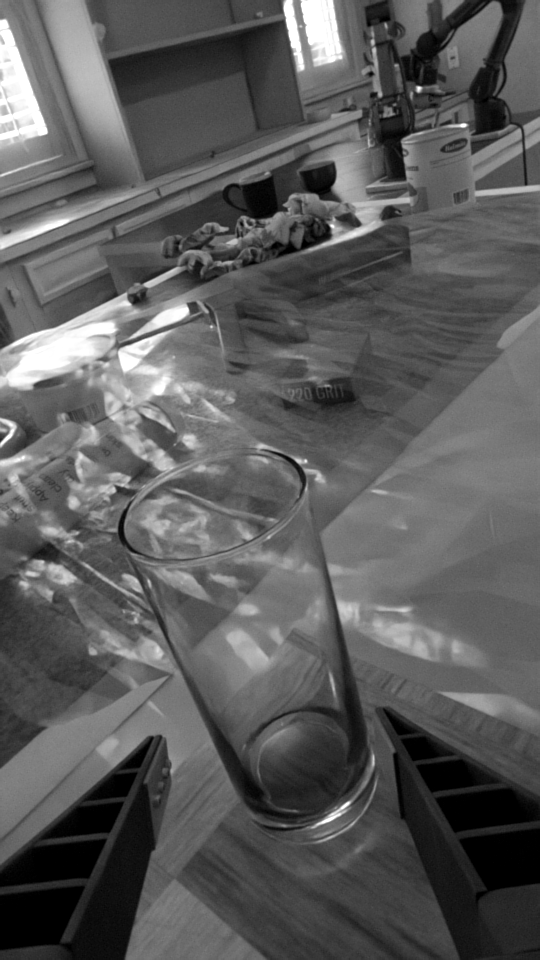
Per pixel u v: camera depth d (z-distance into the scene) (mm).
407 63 2116
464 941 104
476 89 2034
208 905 258
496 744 286
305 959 234
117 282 2237
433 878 123
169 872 274
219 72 3334
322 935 240
